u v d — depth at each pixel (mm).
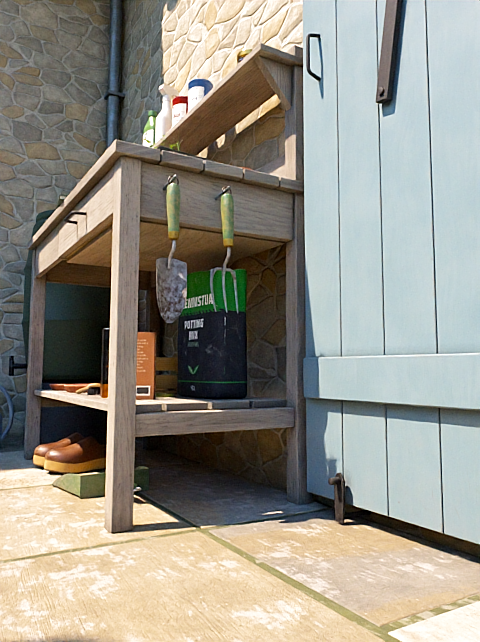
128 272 1199
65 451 1784
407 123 1130
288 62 1490
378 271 1177
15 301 2782
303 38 1461
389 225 1157
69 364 2389
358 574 912
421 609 780
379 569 936
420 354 1068
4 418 2709
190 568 937
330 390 1259
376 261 1184
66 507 1350
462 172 1008
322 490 1293
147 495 1478
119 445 1156
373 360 1148
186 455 2119
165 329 2372
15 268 2796
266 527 1182
